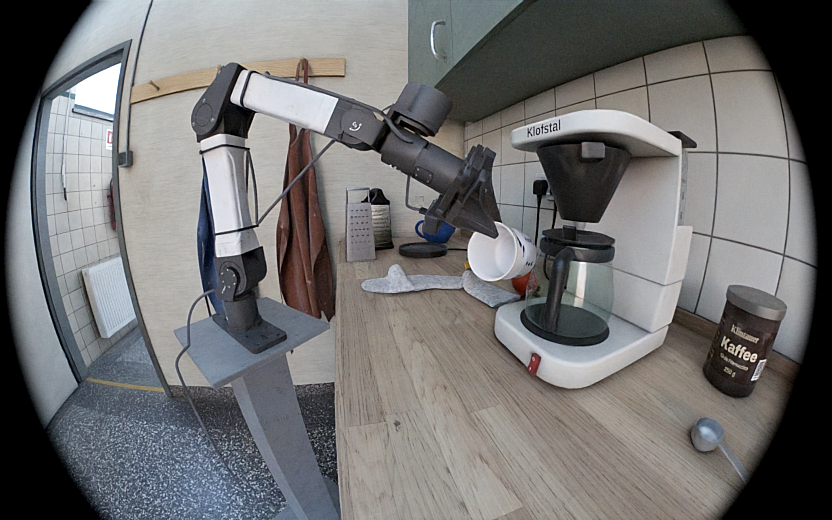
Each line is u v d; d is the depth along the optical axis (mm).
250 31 882
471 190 320
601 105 506
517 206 907
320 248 1071
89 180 1217
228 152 347
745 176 220
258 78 314
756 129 176
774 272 177
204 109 308
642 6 222
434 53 618
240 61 911
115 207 861
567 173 272
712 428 135
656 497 109
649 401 216
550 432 211
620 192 327
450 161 335
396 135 332
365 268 781
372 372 320
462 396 275
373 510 147
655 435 170
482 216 369
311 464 536
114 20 559
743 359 159
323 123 324
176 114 882
